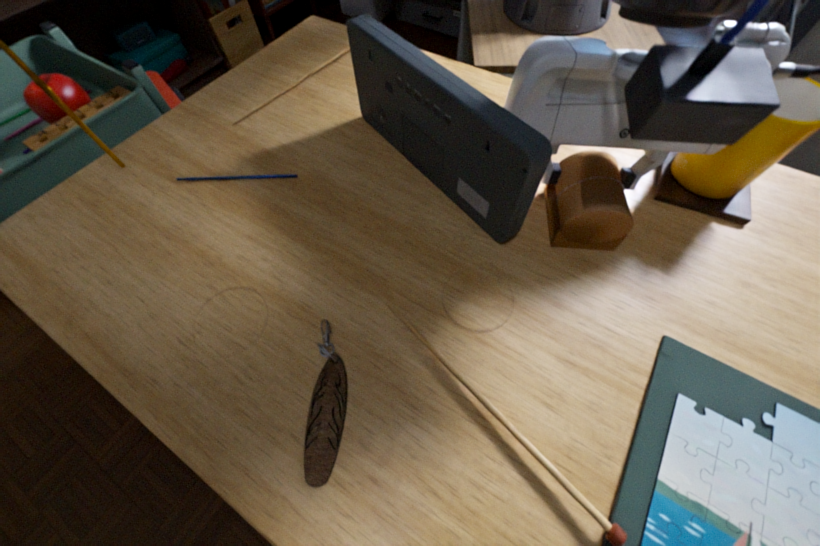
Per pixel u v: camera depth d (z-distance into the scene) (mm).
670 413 265
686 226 357
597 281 328
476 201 341
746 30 243
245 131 450
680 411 263
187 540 841
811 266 330
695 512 232
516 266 338
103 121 452
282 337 308
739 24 166
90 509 877
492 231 346
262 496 249
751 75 192
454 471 253
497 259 343
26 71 316
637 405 273
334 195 391
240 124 457
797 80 308
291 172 410
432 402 278
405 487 249
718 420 260
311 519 241
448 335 305
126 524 860
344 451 262
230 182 405
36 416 993
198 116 467
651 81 200
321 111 466
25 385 1038
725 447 251
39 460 936
